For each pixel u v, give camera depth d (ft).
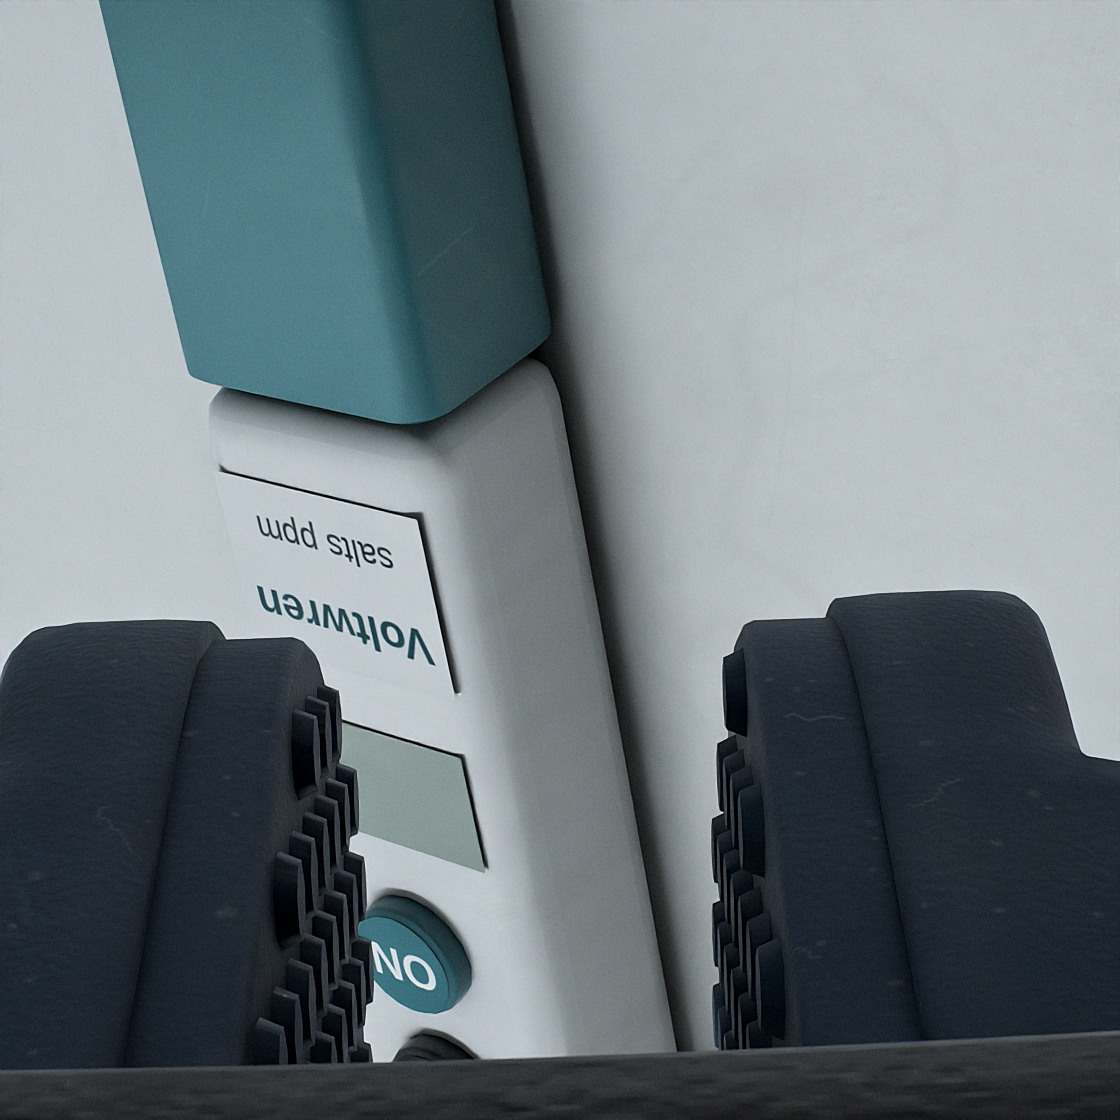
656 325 0.869
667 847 0.990
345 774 0.368
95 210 1.008
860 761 0.296
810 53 0.781
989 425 0.809
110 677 0.312
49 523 1.124
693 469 0.890
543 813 0.931
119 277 1.019
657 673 0.948
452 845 0.938
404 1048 1.006
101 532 1.105
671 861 0.992
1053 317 0.776
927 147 0.773
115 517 1.094
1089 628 0.823
